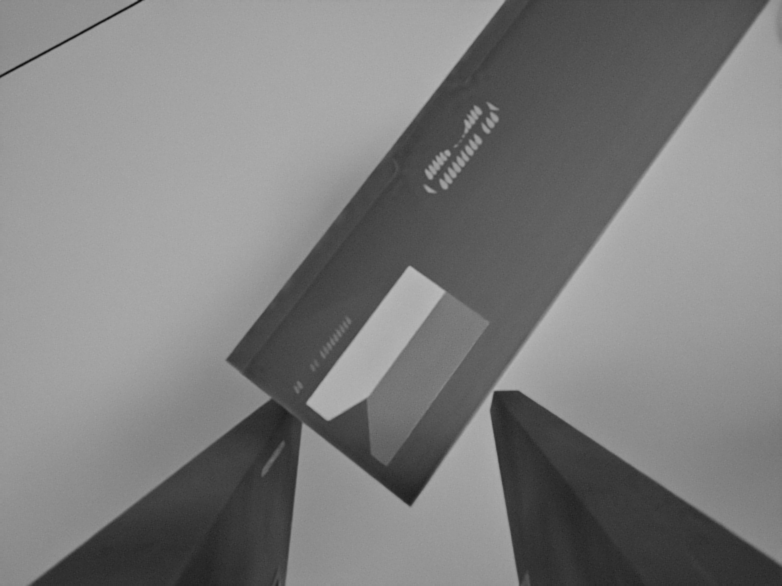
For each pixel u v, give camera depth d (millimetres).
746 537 282
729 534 68
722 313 303
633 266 310
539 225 112
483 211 114
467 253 112
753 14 118
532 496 104
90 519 299
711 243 310
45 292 324
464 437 297
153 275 322
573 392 299
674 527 70
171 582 61
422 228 113
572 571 82
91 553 68
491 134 116
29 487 304
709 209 313
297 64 343
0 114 346
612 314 305
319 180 328
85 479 303
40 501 302
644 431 293
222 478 89
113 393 311
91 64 350
